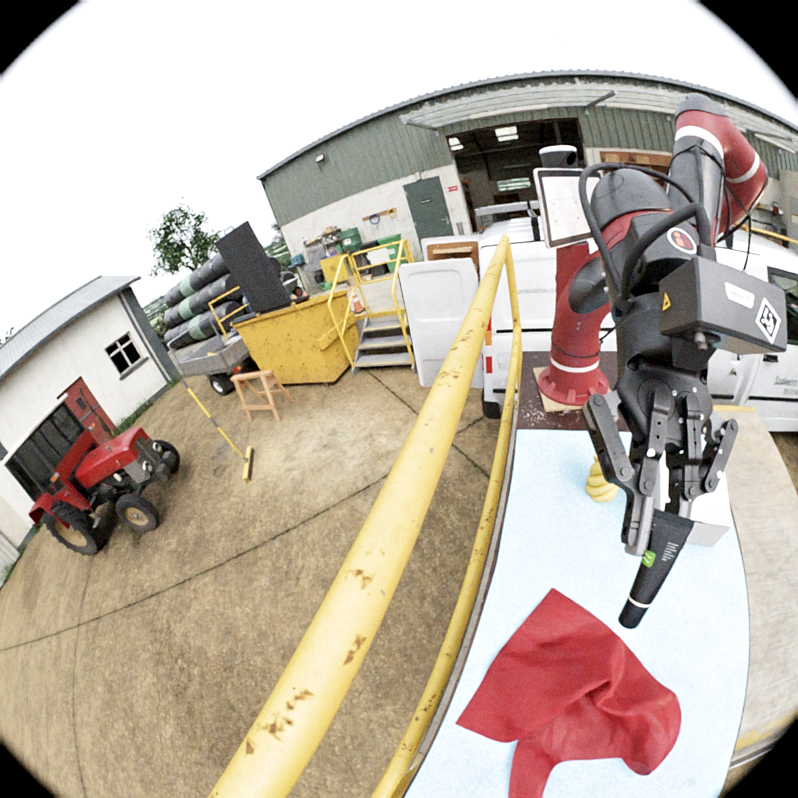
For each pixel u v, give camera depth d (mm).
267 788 73
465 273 1890
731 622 172
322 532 2315
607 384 681
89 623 1724
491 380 2193
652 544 123
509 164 12473
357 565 206
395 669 1326
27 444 1845
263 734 106
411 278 2052
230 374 5628
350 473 2790
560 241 478
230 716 1117
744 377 1136
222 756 839
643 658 228
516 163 12266
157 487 3594
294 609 1792
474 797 150
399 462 285
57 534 2290
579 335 582
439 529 2051
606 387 674
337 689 141
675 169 194
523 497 544
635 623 114
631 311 159
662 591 290
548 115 3586
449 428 319
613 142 3321
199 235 19084
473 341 447
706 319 75
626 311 162
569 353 634
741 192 170
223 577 2131
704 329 80
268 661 1475
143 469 2792
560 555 425
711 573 256
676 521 116
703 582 256
